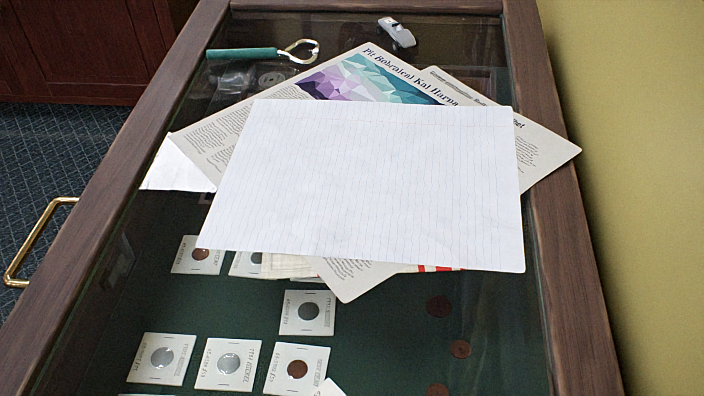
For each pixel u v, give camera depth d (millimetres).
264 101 659
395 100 651
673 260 405
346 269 490
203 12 801
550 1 844
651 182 450
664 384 407
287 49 724
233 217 537
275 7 813
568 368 412
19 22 1847
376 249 502
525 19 755
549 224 507
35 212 1830
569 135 703
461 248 500
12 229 1782
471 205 534
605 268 547
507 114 617
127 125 629
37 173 1959
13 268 508
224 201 552
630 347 474
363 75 691
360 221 525
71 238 517
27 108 2226
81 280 486
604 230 556
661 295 421
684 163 396
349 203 541
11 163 2001
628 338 480
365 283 479
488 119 617
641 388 447
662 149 433
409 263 491
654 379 424
